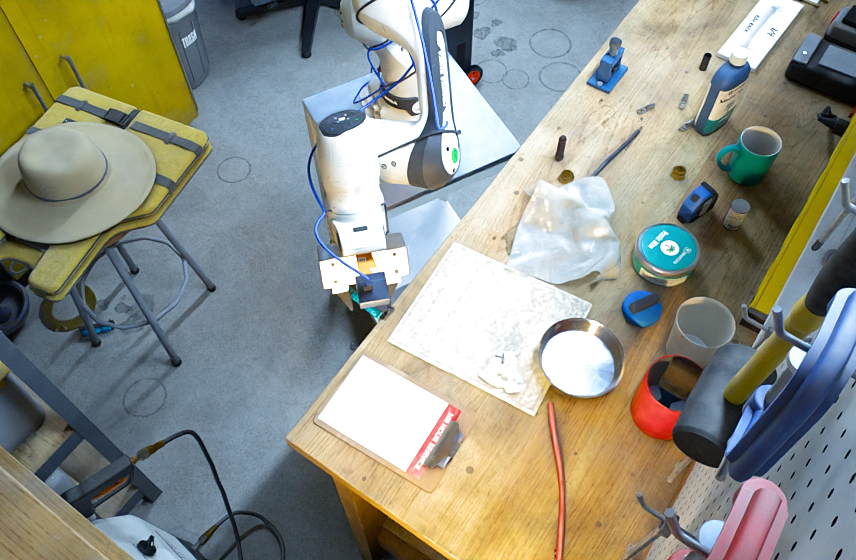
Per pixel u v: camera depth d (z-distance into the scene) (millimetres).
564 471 1301
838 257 485
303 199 2751
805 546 401
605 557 1227
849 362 397
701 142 1664
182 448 2283
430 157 1133
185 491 2215
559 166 1642
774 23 1829
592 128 1694
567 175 1624
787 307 1154
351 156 1102
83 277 2348
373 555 1994
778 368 878
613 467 1302
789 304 1156
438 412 1359
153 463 2261
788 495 497
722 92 1561
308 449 1335
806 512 435
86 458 2151
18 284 2514
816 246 670
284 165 2835
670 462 1303
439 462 1305
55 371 2427
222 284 2576
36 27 2142
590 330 1410
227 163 2849
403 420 1353
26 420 1690
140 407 2355
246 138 2910
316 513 2171
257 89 3041
